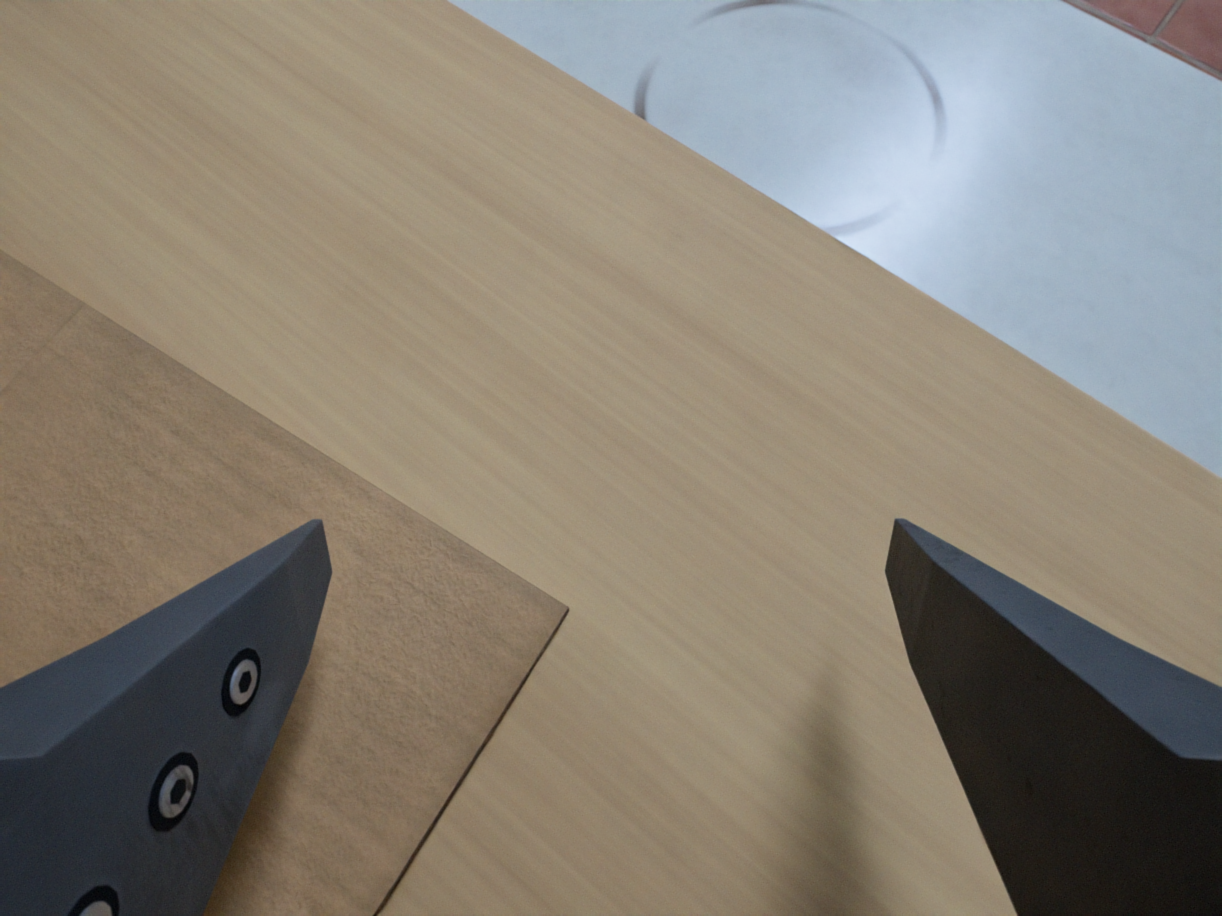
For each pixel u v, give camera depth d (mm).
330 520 148
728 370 164
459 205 179
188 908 93
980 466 156
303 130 188
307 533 119
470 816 134
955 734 106
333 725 135
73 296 167
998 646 96
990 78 286
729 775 136
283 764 133
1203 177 269
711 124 279
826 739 138
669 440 158
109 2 204
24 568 146
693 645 144
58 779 73
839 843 132
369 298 171
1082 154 273
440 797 131
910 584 117
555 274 172
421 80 193
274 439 154
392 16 201
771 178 270
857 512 153
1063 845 86
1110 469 155
